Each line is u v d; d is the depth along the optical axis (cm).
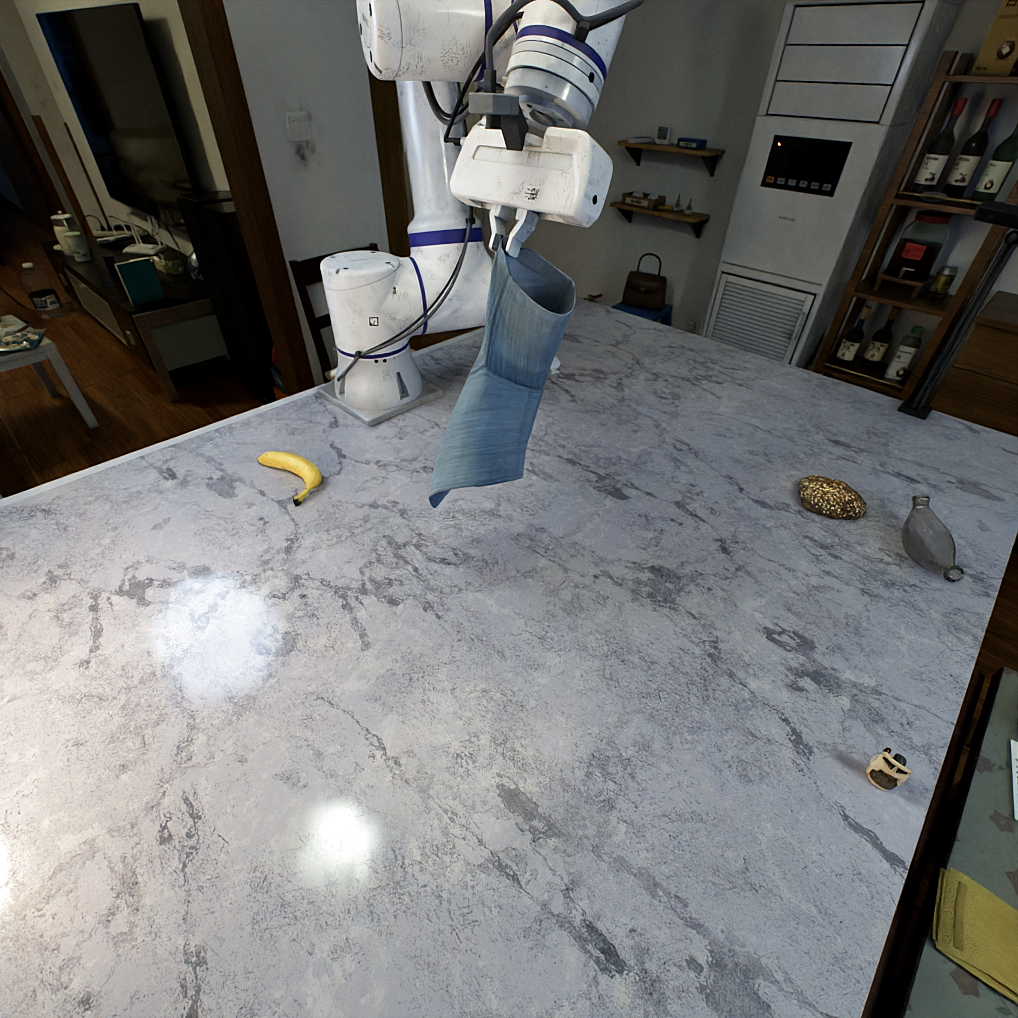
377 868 52.1
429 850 53.4
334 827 54.8
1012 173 195.1
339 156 206.6
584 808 56.7
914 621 77.3
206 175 282.2
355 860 52.5
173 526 89.0
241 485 98.0
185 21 167.5
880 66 184.3
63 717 63.1
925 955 58.6
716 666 70.7
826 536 91.1
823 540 90.3
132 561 82.7
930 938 59.8
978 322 188.2
